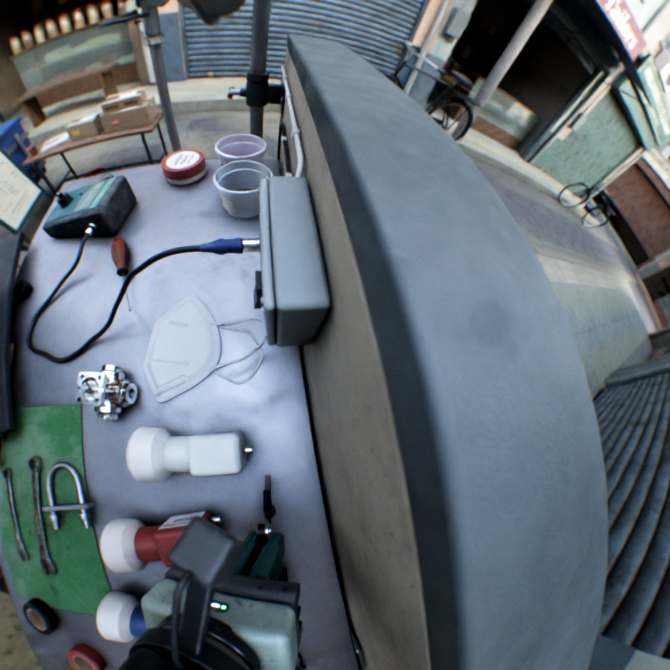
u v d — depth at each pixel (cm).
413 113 15.8
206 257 32.3
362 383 11.6
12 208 64.7
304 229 16.4
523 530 5.2
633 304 333.5
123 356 24.6
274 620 7.5
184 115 169.1
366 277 9.9
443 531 5.4
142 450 17.2
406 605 7.1
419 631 5.8
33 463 15.6
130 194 30.6
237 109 184.8
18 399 17.7
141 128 87.2
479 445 6.0
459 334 7.3
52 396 19.8
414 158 11.5
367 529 12.0
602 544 5.3
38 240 25.6
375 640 10.8
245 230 35.6
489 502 5.4
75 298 25.0
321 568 20.9
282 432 26.4
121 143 138.7
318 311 15.0
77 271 26.3
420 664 5.1
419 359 6.8
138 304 27.4
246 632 6.5
